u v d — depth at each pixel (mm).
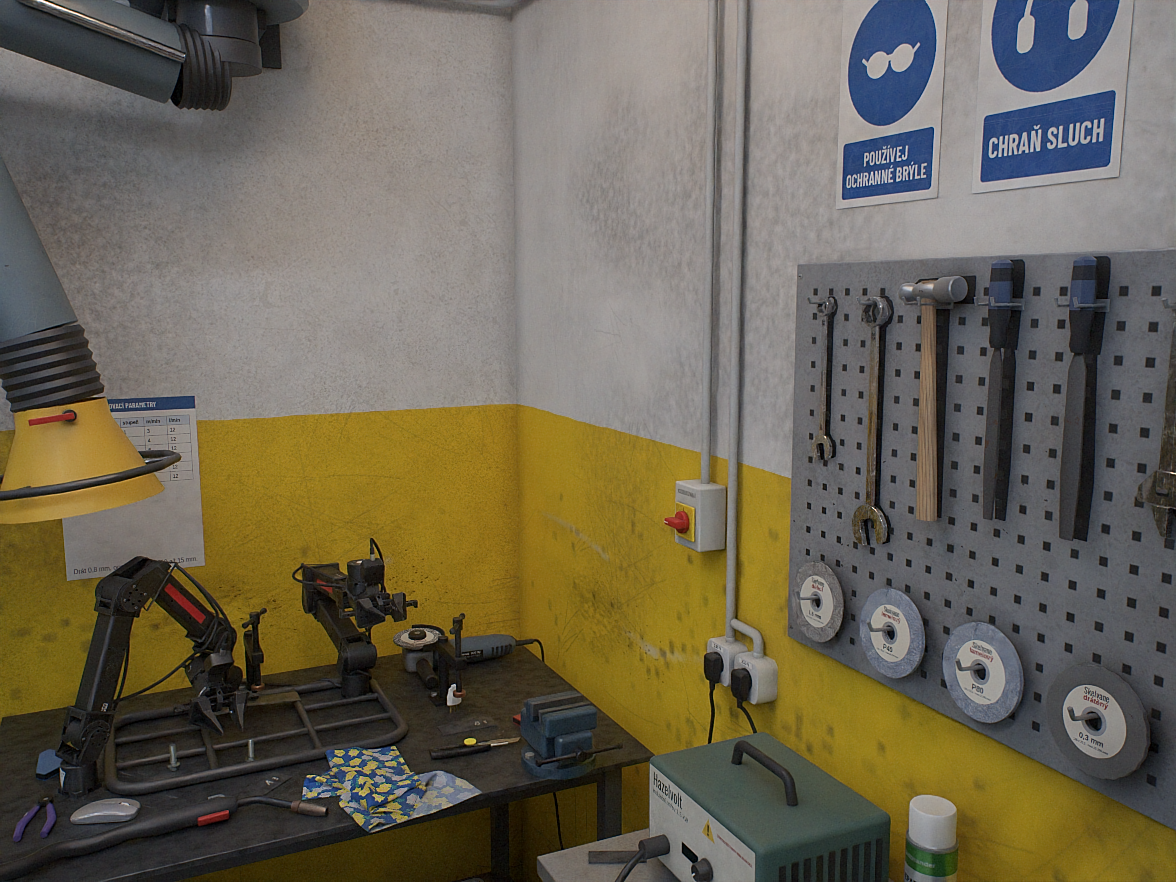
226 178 2444
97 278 2357
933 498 1368
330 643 2703
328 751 2058
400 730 2148
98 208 2339
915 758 1495
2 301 1915
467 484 2807
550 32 2471
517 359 2811
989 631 1303
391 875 2866
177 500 2492
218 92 2171
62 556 2403
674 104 1977
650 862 1600
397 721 2199
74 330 1990
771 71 1695
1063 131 1200
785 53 1658
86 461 1963
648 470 2171
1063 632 1229
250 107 2446
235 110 2433
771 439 1762
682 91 1948
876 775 1575
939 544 1401
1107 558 1168
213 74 2143
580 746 1961
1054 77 1207
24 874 1646
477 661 2600
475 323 2755
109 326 2380
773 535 1776
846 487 1568
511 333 2803
